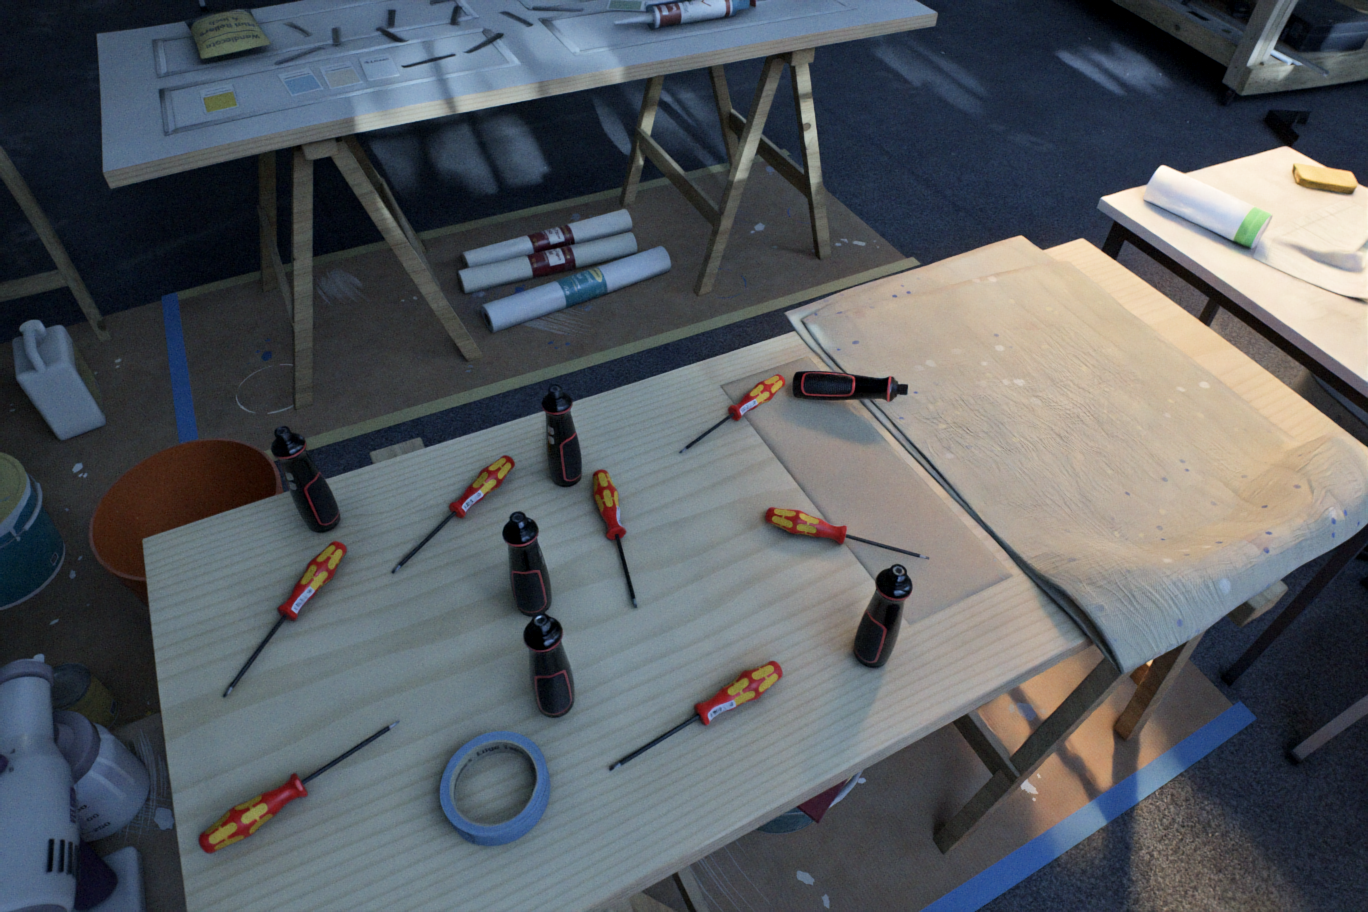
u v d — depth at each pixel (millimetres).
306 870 733
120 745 931
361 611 917
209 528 986
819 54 3885
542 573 872
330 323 2434
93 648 1694
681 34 2032
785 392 1183
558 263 2599
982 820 1429
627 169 2865
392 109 1726
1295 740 1646
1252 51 3516
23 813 745
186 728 817
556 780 798
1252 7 4062
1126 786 1577
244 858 737
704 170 3119
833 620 928
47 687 867
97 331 2323
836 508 1038
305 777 791
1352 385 1285
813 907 1420
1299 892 1449
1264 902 1435
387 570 954
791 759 820
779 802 791
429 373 2303
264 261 2464
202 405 2189
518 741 797
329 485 1037
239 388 2237
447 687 859
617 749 820
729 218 2443
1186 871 1470
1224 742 1642
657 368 2354
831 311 1305
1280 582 1027
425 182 2991
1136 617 905
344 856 744
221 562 954
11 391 2203
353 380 2273
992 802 1376
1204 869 1473
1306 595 1501
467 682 864
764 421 1141
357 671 868
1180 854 1491
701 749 823
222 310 2461
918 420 1145
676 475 1067
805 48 2095
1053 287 1363
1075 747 1630
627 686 866
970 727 1396
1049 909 1426
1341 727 1524
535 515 1015
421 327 2437
